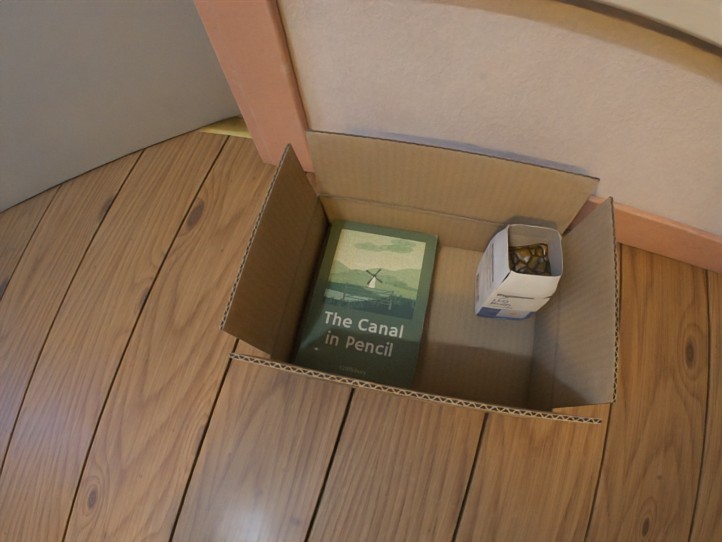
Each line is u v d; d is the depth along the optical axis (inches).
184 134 23.25
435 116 15.37
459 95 13.93
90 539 14.16
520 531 13.67
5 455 15.84
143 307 18.92
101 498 14.99
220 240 19.93
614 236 11.36
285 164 13.45
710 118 10.25
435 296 17.81
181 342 17.90
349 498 14.81
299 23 12.69
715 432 14.12
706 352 15.70
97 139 20.76
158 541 14.22
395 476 15.06
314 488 15.05
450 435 15.56
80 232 20.96
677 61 9.13
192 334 18.03
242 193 20.99
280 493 15.02
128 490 15.16
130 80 18.20
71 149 20.55
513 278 12.99
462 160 13.02
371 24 12.04
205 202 20.96
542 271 14.53
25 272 20.21
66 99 17.45
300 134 18.15
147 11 15.14
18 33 13.02
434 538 13.91
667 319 16.58
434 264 18.41
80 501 14.91
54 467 15.57
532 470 14.65
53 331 18.53
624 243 18.18
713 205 13.69
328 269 17.62
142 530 14.41
